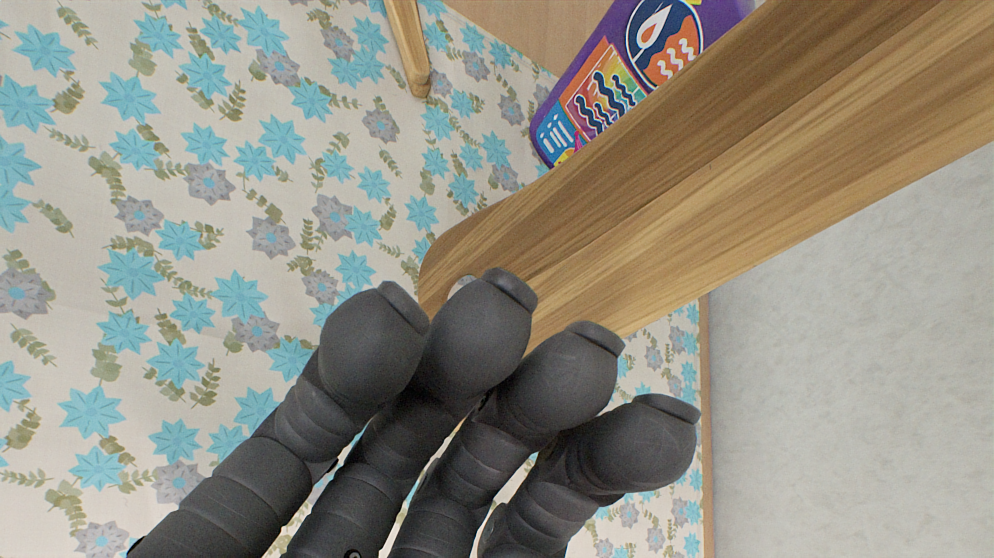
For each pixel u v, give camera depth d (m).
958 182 0.213
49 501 0.145
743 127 0.083
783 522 0.274
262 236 0.182
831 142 0.067
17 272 0.145
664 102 0.091
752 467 0.293
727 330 0.317
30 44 0.151
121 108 0.162
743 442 0.300
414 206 0.216
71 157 0.154
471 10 0.243
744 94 0.081
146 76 0.167
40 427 0.145
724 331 0.319
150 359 0.161
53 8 0.155
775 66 0.076
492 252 0.151
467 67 0.238
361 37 0.210
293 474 0.060
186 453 0.164
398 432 0.067
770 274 0.292
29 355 0.145
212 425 0.169
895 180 0.064
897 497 0.225
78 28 0.158
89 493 0.150
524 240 0.137
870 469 0.236
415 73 0.206
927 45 0.056
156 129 0.167
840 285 0.255
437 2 0.232
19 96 0.149
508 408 0.062
